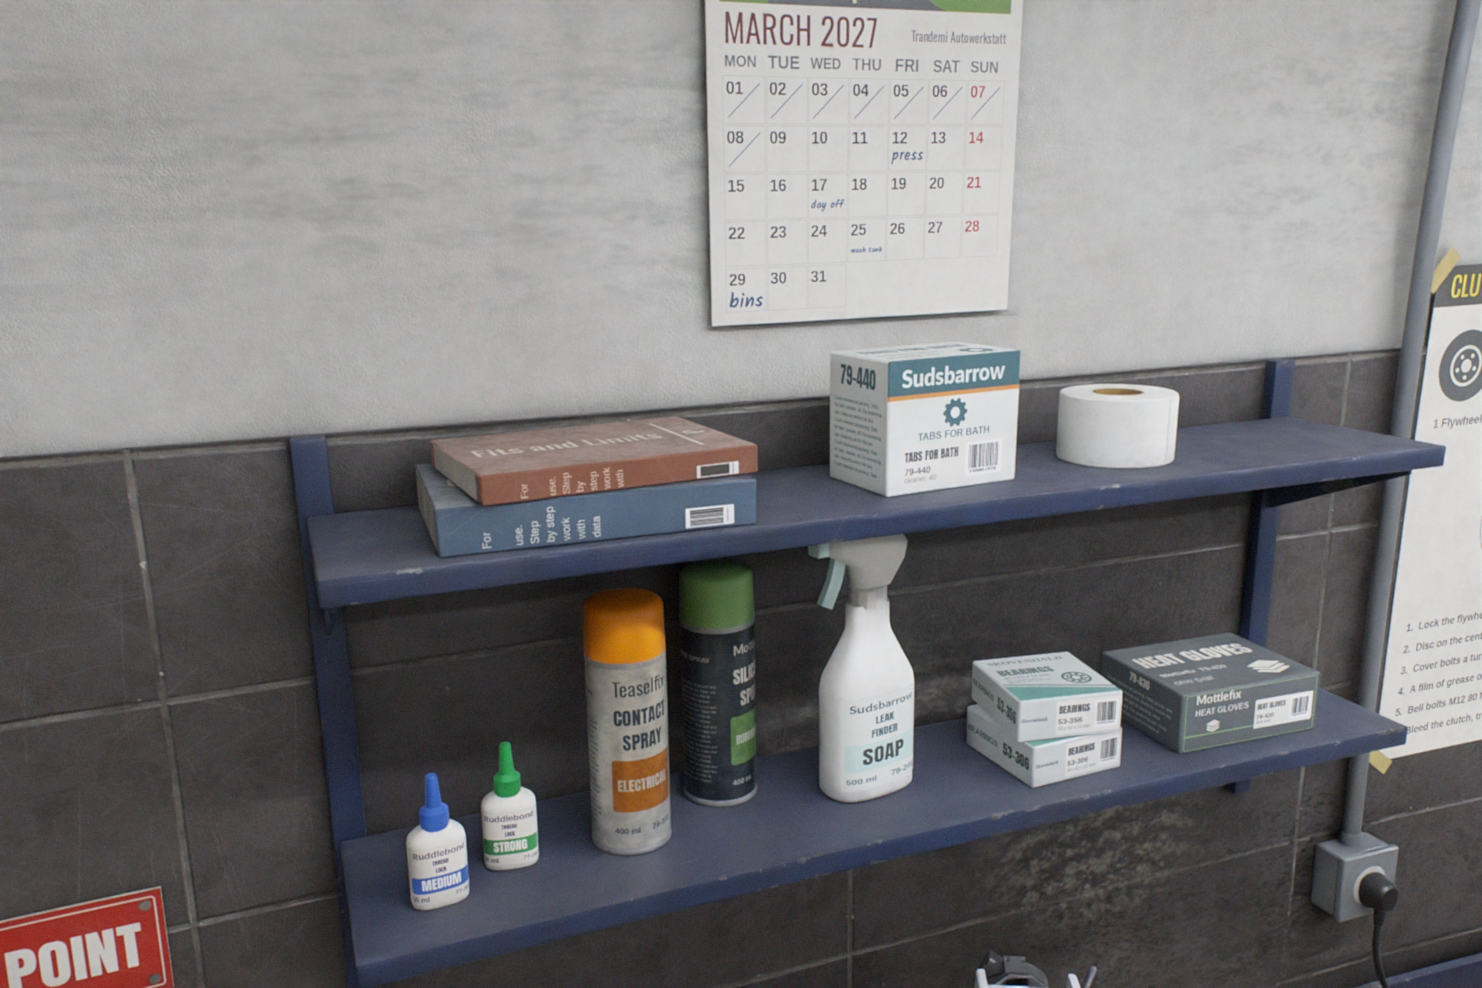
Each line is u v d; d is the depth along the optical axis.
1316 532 1.335
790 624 1.113
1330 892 1.439
